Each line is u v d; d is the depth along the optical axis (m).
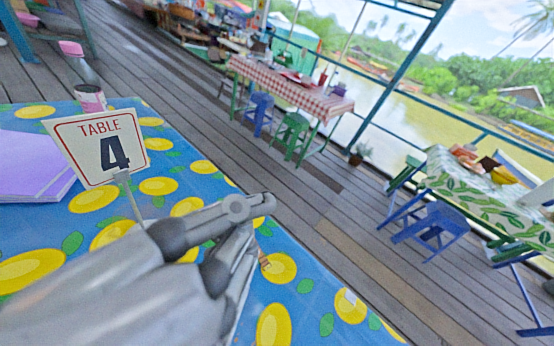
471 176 1.191
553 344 1.273
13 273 0.248
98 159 0.193
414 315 1.122
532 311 1.255
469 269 1.577
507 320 1.303
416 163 1.900
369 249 1.404
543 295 1.618
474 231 2.032
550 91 27.244
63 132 0.158
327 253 1.261
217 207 0.095
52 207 0.321
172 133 0.576
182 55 3.666
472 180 1.136
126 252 0.065
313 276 0.372
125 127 0.197
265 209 0.107
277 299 0.321
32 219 0.299
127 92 2.011
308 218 1.448
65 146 0.164
